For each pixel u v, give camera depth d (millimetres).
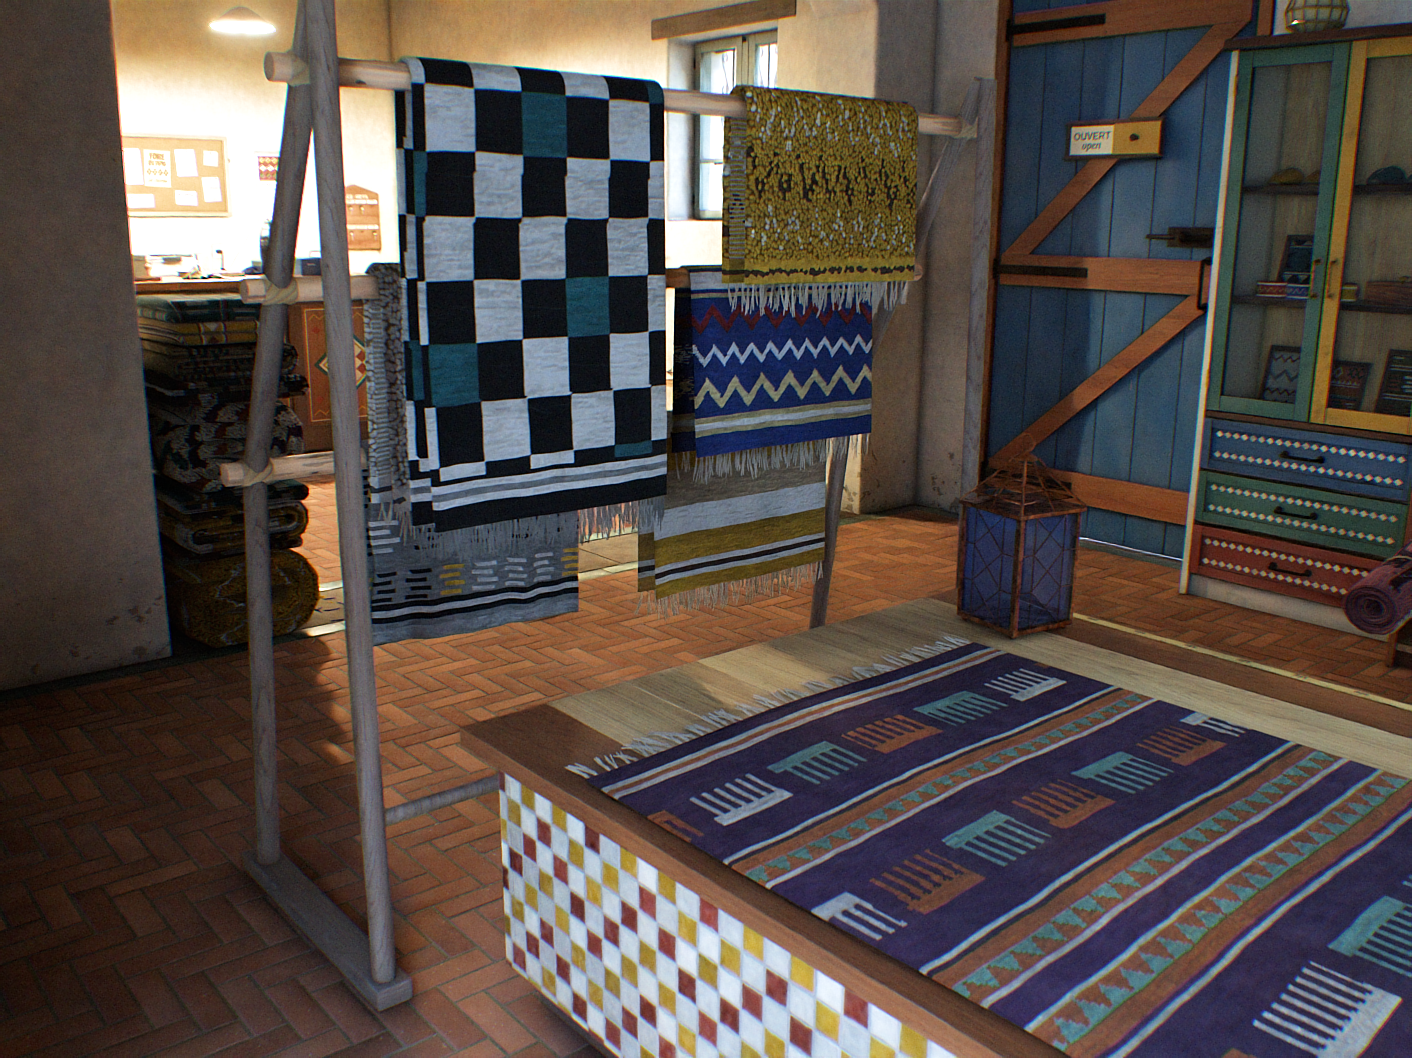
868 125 2302
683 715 1860
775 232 2201
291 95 1653
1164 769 1671
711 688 1969
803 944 1282
